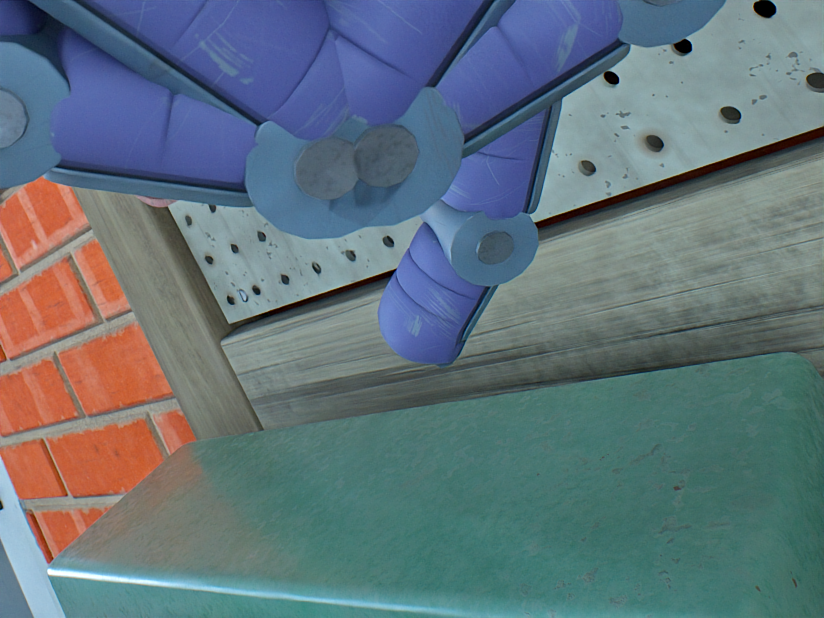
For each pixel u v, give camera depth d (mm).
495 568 165
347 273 352
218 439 350
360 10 87
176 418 550
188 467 335
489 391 299
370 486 230
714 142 235
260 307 400
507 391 294
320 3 90
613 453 181
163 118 88
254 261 395
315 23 88
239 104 88
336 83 88
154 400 566
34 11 89
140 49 85
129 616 268
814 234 213
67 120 86
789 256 218
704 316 238
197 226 421
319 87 87
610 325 259
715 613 125
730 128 231
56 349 663
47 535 760
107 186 92
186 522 279
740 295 229
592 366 267
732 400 176
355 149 90
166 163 89
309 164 90
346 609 185
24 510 791
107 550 294
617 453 180
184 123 88
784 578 131
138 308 461
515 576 159
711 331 237
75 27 85
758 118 225
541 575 155
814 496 149
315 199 92
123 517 319
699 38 231
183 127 88
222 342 412
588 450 187
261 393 398
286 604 202
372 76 87
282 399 387
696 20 92
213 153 89
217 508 276
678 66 237
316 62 88
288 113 88
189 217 431
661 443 175
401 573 181
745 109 227
